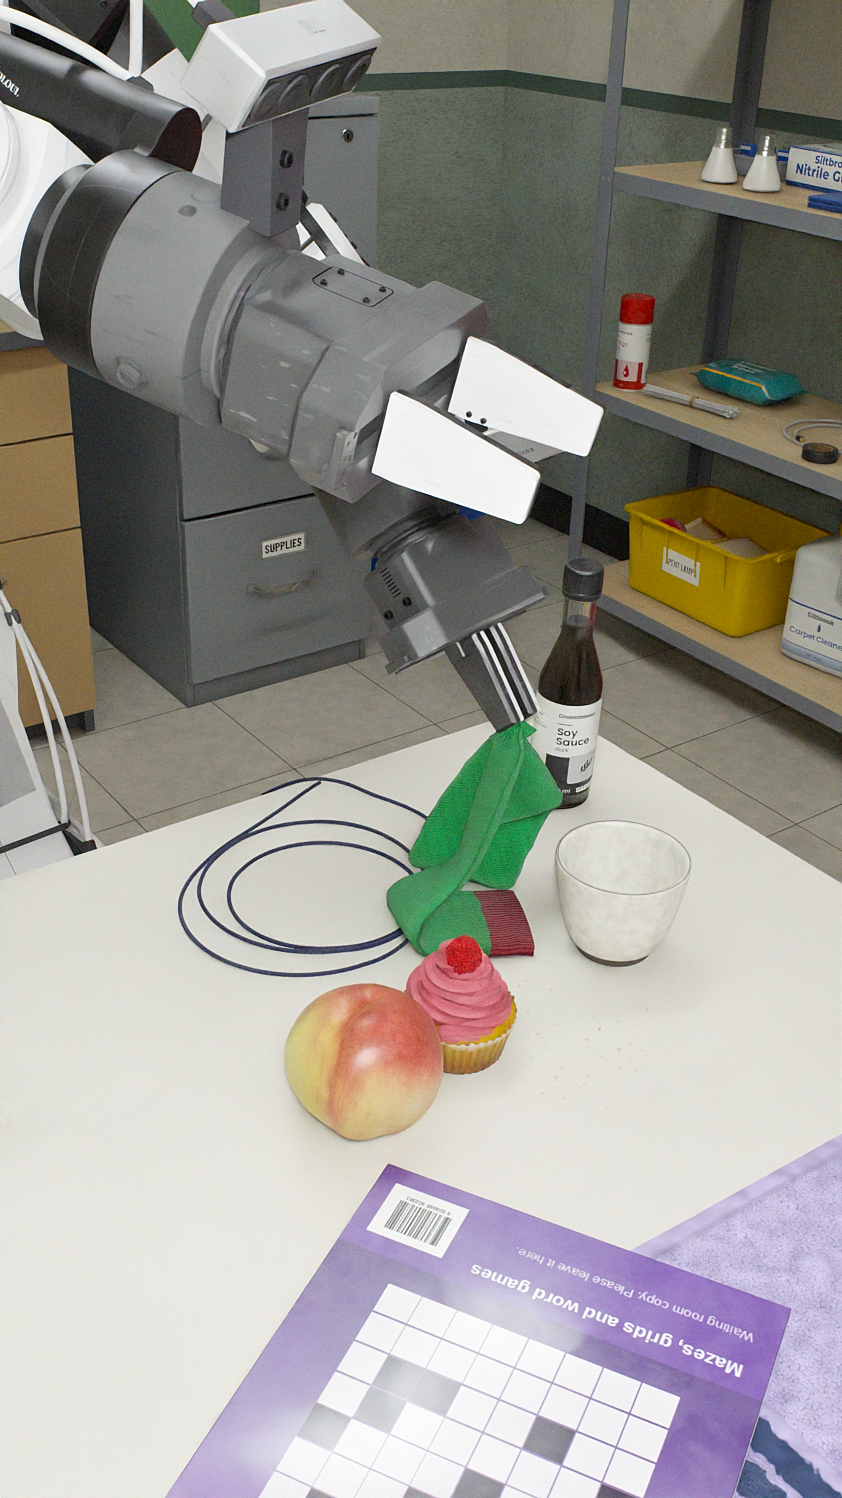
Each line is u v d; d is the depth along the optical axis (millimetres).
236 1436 613
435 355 550
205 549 2602
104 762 2570
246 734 2673
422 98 3224
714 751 2671
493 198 3448
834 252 2732
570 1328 663
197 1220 725
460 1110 798
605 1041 851
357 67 534
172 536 2603
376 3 3064
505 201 3441
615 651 3024
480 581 904
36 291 556
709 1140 784
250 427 546
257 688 2829
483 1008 806
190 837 1024
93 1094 800
